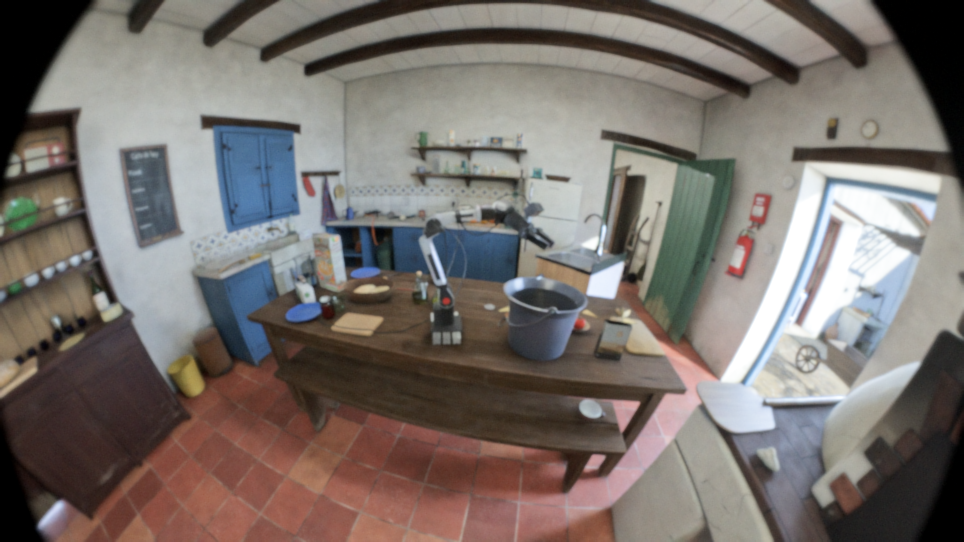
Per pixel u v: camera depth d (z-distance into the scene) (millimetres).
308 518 846
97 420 444
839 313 2279
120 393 617
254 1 647
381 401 1065
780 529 226
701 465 539
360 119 2748
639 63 1670
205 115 1083
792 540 194
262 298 1726
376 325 1035
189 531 542
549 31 1469
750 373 1683
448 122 2656
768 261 1374
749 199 1547
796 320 3191
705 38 869
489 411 1068
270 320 1020
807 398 506
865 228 1541
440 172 2856
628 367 892
